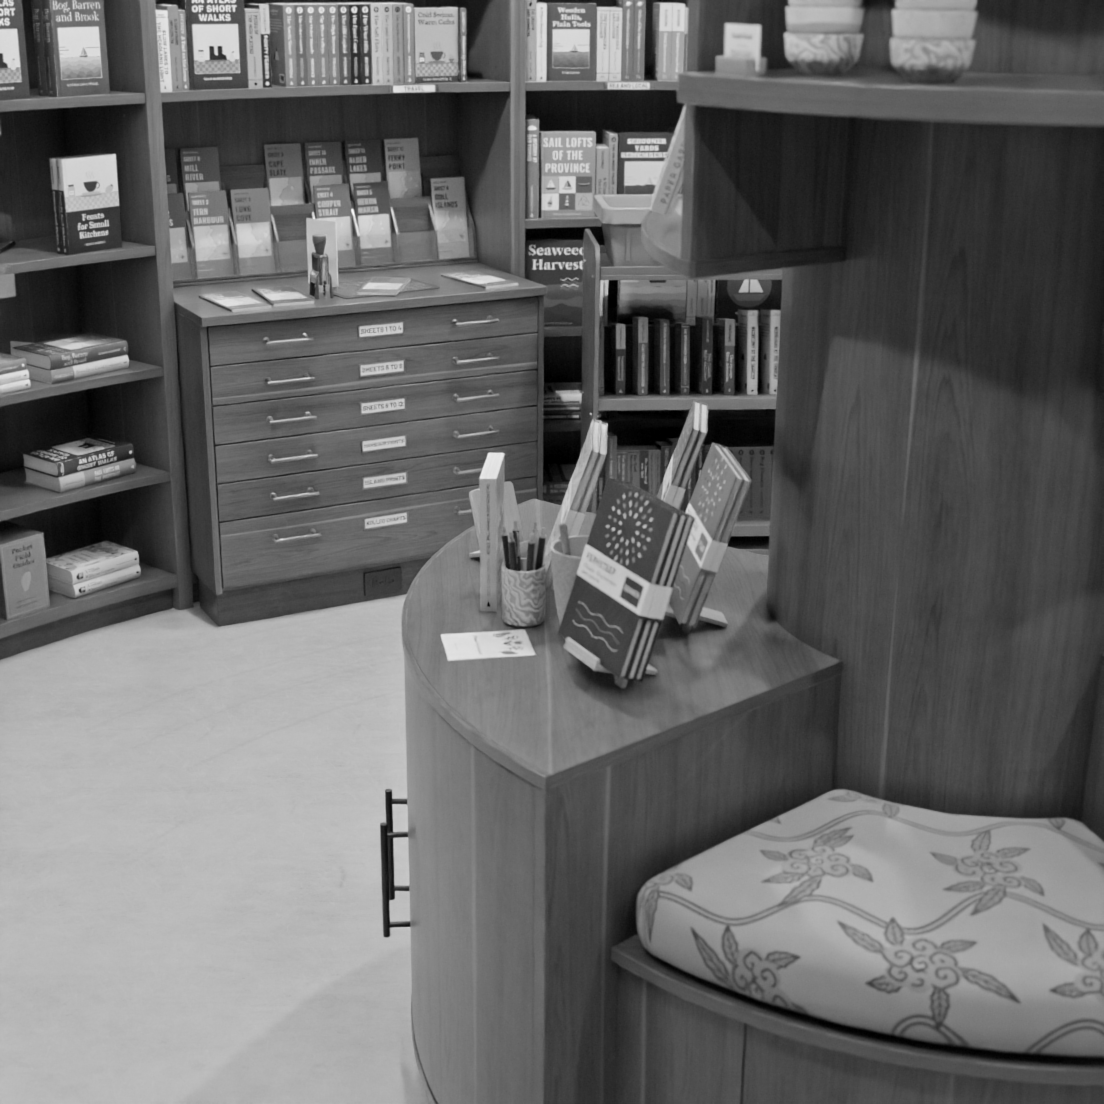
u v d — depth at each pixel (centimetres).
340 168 494.9
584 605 236.2
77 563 456.8
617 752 214.9
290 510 459.8
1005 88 182.7
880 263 222.6
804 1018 208.8
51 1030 288.4
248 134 481.6
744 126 211.8
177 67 435.6
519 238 492.1
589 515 304.9
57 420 471.6
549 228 527.0
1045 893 213.3
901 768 240.2
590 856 216.4
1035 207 211.2
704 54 205.4
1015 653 230.0
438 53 470.6
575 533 256.3
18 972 304.9
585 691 231.5
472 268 501.7
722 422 521.1
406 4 462.3
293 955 310.9
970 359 219.2
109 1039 286.2
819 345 234.7
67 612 450.4
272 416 449.5
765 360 490.7
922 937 204.9
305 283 476.6
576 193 494.6
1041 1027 197.6
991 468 222.7
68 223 426.4
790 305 242.4
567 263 500.9
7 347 454.2
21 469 463.8
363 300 453.4
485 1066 233.6
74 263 428.4
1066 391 218.2
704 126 208.4
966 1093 203.8
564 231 527.8
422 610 259.8
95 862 342.3
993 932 205.4
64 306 465.6
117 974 304.6
